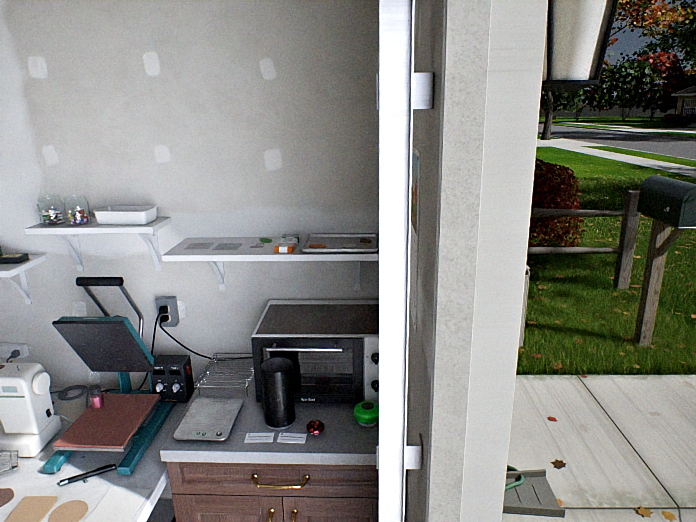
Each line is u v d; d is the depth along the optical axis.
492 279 0.865
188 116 1.755
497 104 0.782
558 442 2.815
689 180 12.164
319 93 1.715
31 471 1.574
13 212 1.884
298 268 1.902
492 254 0.852
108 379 2.080
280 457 1.457
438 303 0.879
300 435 1.527
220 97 1.732
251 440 1.507
